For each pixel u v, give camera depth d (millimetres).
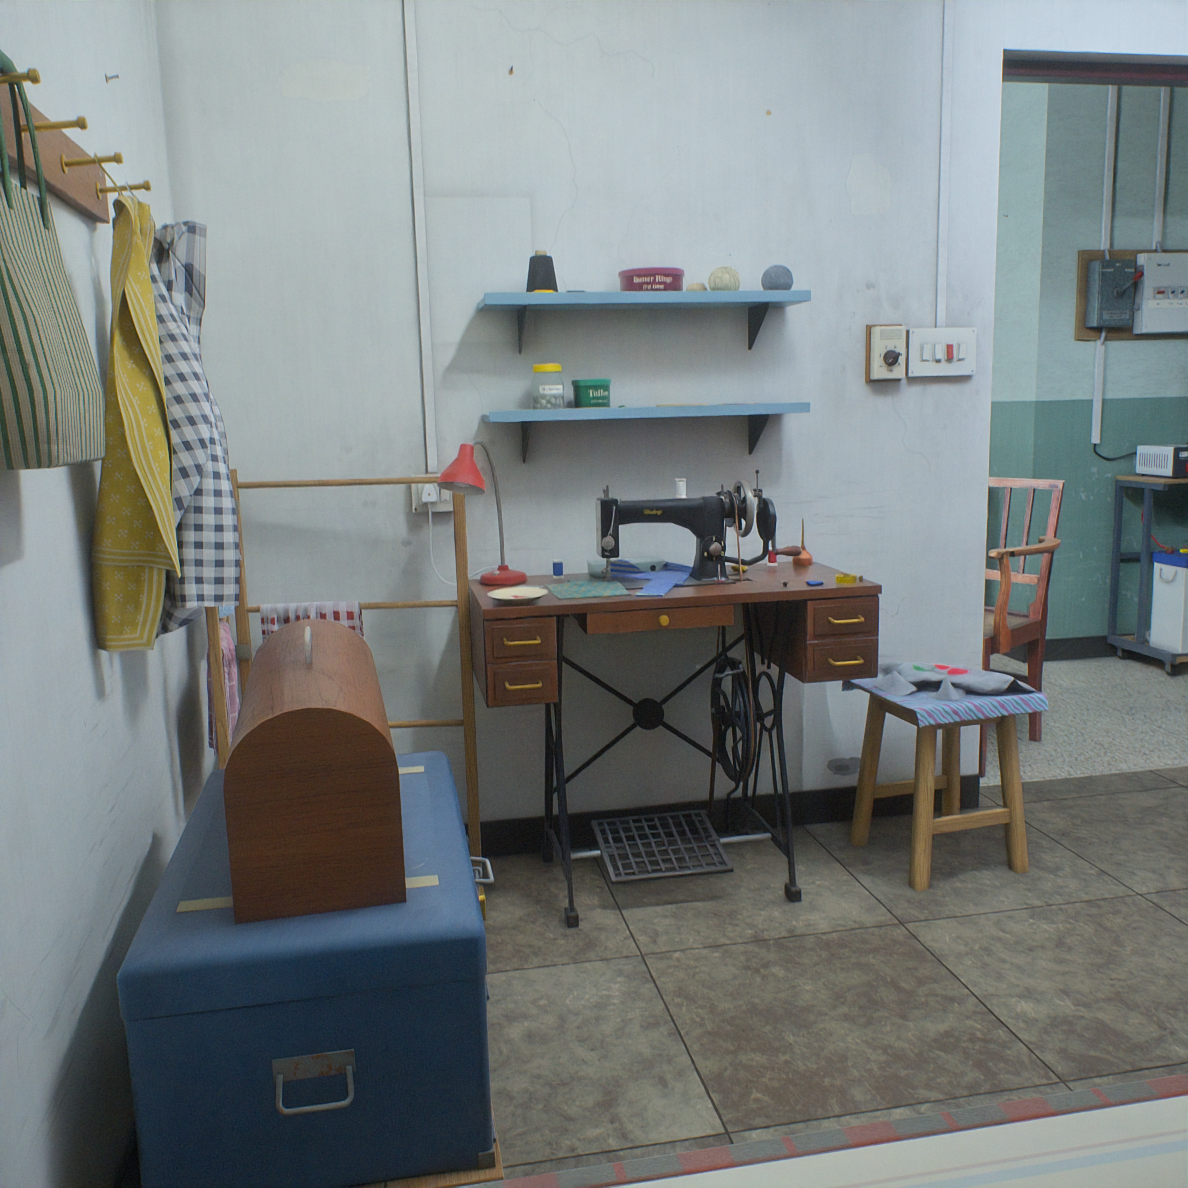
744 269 2827
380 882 1431
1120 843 2921
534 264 2609
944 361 2944
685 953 2402
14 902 1253
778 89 2770
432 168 2645
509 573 2688
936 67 2837
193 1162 1372
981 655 3135
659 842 2735
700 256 2800
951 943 2414
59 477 1526
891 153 2851
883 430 2969
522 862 2903
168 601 1879
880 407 2957
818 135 2808
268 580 2727
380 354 2691
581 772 2964
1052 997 2188
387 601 2791
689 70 2721
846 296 2890
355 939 1371
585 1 2649
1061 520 4817
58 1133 1359
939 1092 1900
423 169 2641
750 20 2730
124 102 2090
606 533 2587
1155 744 3724
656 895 2688
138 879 1841
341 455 2712
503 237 2701
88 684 1609
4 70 1175
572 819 2968
